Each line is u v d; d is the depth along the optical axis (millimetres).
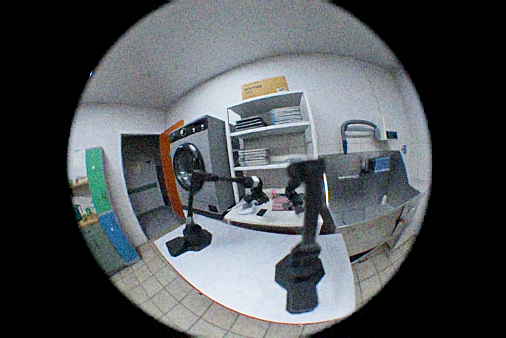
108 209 432
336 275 155
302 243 233
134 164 1889
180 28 256
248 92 816
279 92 709
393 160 489
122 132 903
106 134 586
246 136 1025
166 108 1736
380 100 487
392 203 434
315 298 90
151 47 288
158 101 1363
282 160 1097
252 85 795
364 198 699
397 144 454
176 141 893
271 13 248
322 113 885
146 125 1390
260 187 603
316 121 926
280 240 462
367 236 308
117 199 764
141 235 1001
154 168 2552
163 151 1698
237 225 1032
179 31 289
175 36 329
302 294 123
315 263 215
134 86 660
